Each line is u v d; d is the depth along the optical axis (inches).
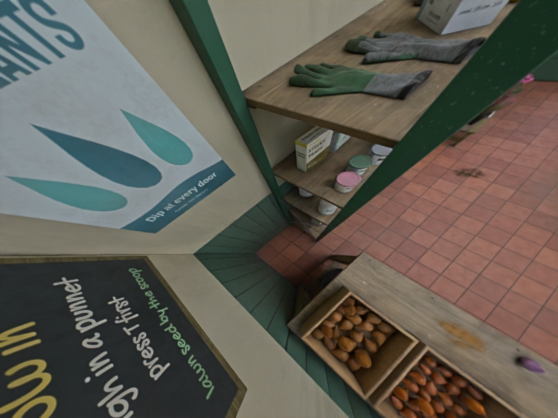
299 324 26.44
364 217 63.77
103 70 7.77
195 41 8.81
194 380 10.74
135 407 8.05
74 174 9.92
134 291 13.99
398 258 55.38
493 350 21.27
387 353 21.33
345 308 23.58
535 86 75.90
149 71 8.94
